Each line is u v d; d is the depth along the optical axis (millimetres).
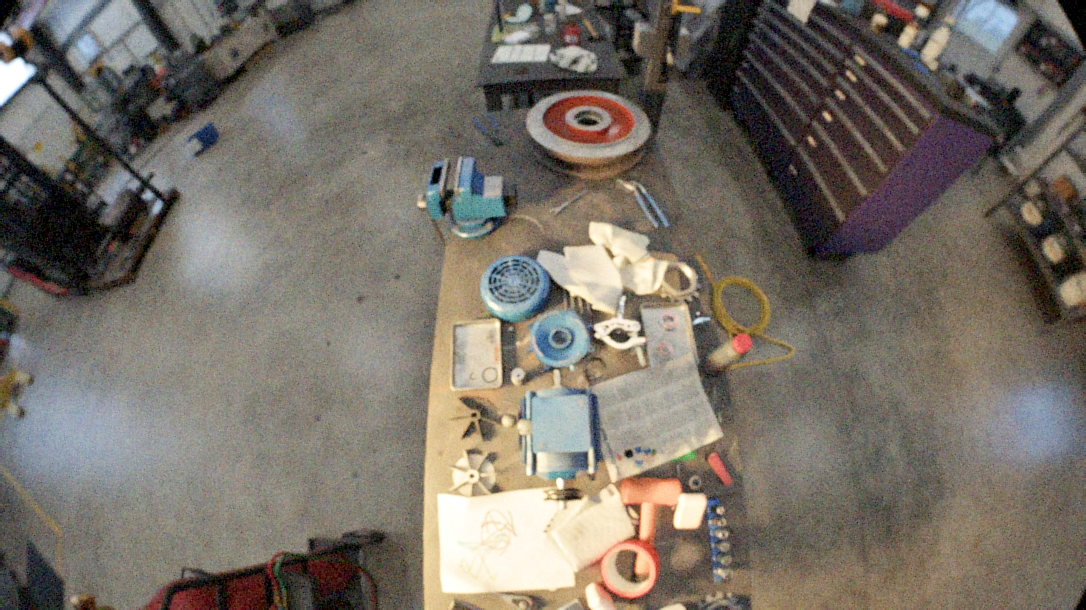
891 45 881
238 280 2077
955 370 1407
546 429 527
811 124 1540
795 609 1054
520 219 971
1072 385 1067
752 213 2012
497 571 599
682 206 2055
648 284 833
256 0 4905
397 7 4704
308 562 1039
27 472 1339
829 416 1431
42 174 1410
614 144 956
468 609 557
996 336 1444
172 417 1635
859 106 1114
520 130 1160
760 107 1953
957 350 1461
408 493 1443
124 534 1245
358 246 2086
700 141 2343
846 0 1001
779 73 1645
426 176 2319
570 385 760
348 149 2597
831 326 1639
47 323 2288
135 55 4613
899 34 958
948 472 1159
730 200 2066
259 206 2419
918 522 1091
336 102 3066
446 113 2679
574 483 670
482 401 754
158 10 3924
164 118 3940
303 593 748
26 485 1270
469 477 676
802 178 1689
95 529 1222
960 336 1498
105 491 1369
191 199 2695
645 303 808
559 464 546
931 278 1716
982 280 1664
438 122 2625
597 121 1050
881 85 942
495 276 822
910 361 1486
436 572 601
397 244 2062
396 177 2348
